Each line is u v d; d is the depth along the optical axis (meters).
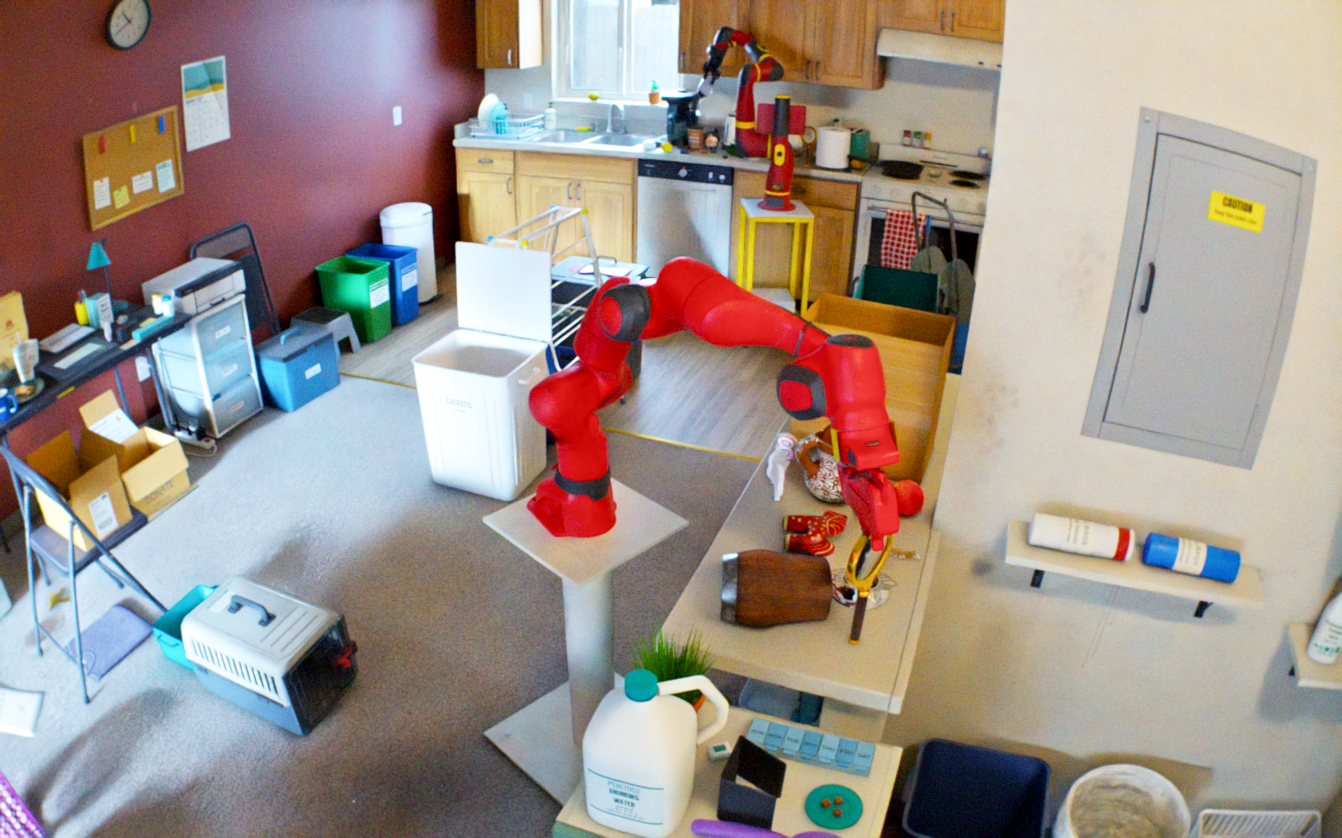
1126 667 1.690
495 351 3.566
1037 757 1.881
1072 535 1.517
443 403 3.337
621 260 5.572
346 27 4.532
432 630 2.764
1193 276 1.312
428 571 3.039
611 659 2.194
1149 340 1.393
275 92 4.161
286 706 2.234
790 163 4.515
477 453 3.391
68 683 2.327
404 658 2.638
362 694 2.484
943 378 1.880
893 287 2.279
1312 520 1.384
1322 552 1.396
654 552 3.177
